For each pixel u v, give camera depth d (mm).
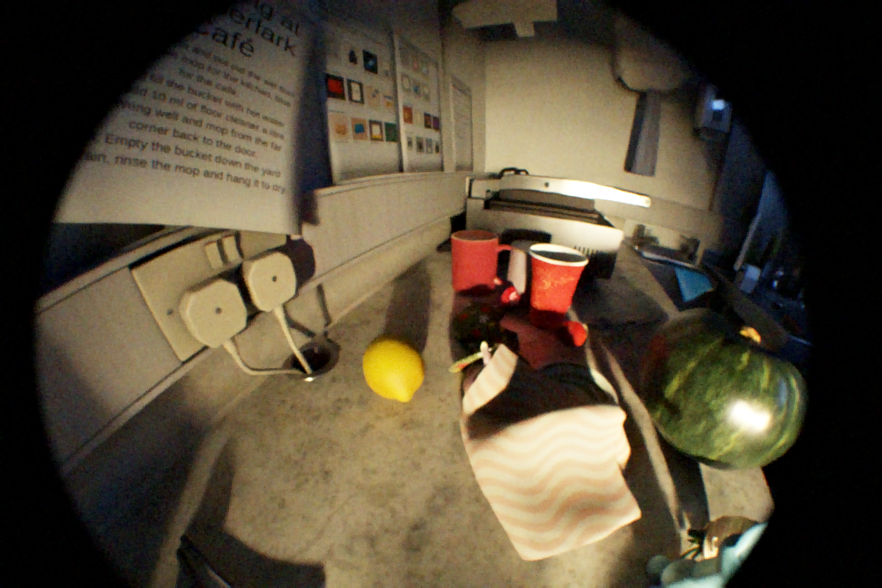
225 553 136
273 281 216
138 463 162
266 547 146
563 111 705
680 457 177
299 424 246
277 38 153
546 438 177
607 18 423
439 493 188
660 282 710
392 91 362
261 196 191
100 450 129
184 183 133
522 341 343
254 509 170
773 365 106
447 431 237
